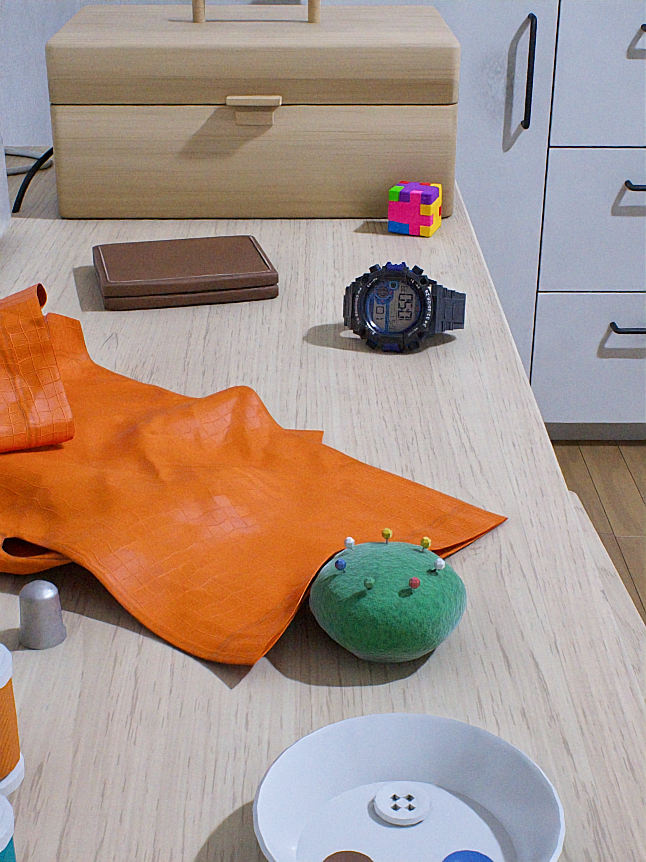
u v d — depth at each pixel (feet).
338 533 1.855
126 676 1.566
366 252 3.050
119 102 3.155
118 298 2.680
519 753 1.328
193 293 2.708
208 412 2.103
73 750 1.444
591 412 7.460
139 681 1.558
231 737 1.465
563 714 1.504
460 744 1.366
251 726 1.482
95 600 1.715
